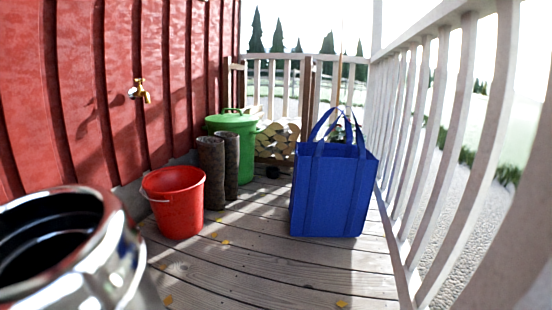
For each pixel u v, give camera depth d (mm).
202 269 758
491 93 267
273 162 1663
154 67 959
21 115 430
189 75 1259
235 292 672
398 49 854
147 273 237
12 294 86
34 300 93
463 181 1555
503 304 152
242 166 1395
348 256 843
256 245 908
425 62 569
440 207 445
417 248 499
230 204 1215
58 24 473
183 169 1042
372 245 899
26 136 455
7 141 406
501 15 213
